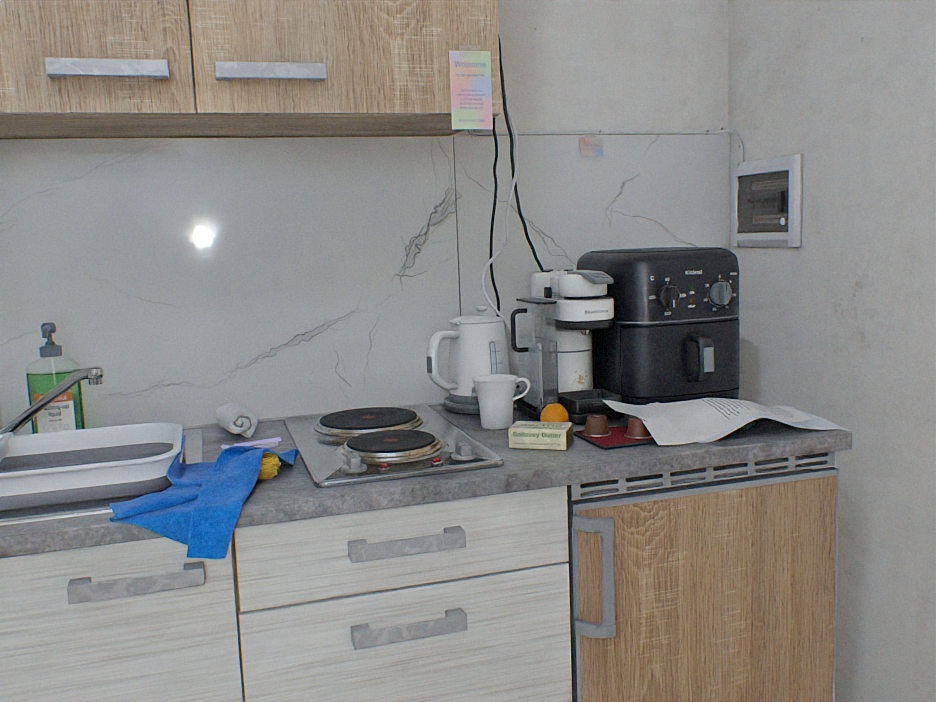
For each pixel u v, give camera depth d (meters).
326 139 1.722
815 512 1.487
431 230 1.805
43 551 1.116
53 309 1.614
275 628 1.236
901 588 1.588
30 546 1.111
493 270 1.854
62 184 1.595
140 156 1.628
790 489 1.467
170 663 1.199
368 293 1.782
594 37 1.873
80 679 1.167
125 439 1.485
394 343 1.809
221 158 1.669
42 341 1.615
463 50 1.468
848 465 1.696
